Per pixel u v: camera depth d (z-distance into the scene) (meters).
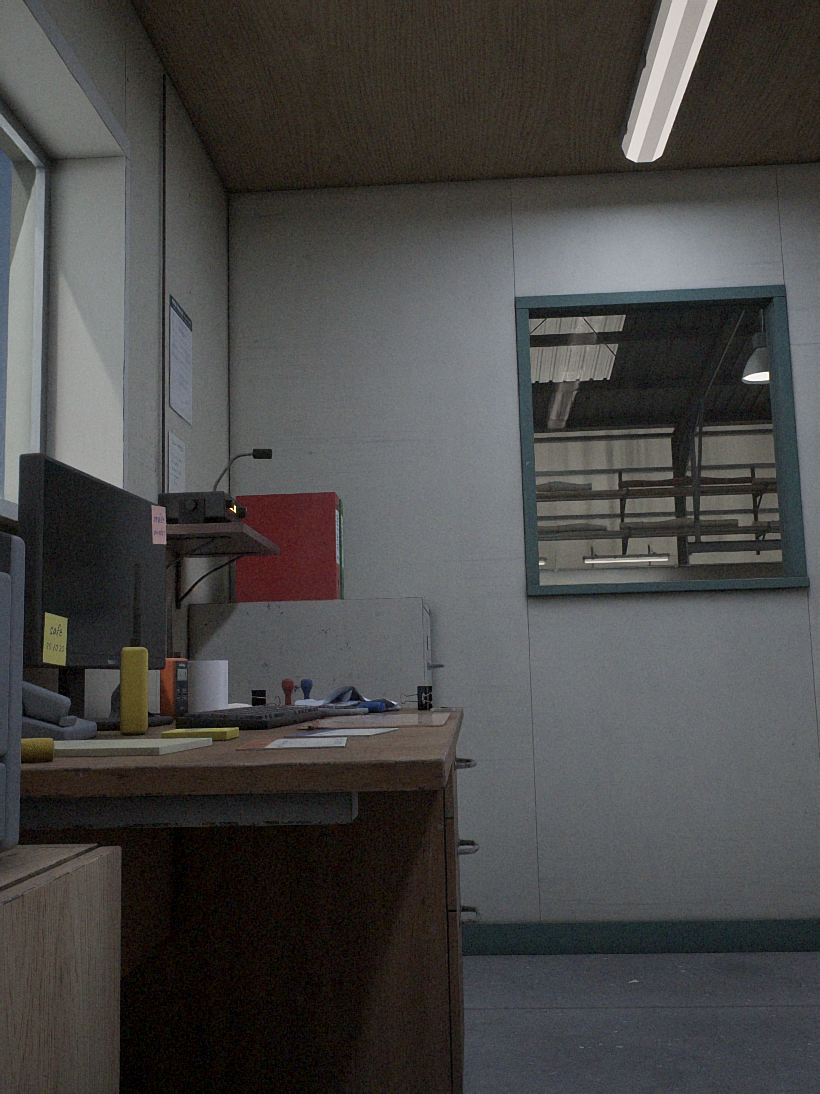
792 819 3.070
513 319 3.311
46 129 2.252
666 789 3.102
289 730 1.426
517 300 3.310
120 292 2.329
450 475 3.259
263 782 0.848
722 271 3.290
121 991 1.982
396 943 1.964
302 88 2.831
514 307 3.316
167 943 1.989
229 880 1.997
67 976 0.718
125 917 1.723
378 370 3.316
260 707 1.820
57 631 1.511
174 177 2.784
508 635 3.186
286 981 1.967
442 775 0.841
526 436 3.253
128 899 1.741
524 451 3.247
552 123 3.044
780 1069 2.126
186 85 2.803
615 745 3.126
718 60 2.752
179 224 2.818
